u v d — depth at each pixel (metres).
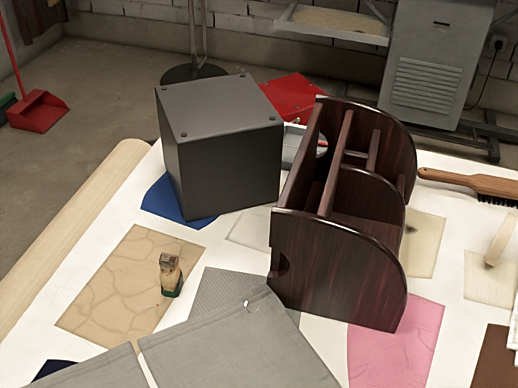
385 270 0.556
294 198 0.630
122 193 0.826
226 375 0.583
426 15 2.082
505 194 0.802
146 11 3.061
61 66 3.026
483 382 0.581
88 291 0.674
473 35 2.071
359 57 2.816
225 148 0.702
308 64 2.950
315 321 0.648
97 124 2.547
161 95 0.756
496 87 2.661
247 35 2.946
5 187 2.166
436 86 2.280
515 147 2.489
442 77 2.241
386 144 0.751
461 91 2.261
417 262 0.727
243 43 2.991
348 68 2.884
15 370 0.580
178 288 0.665
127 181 0.849
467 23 2.045
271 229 0.566
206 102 0.743
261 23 2.879
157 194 0.825
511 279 0.703
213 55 3.115
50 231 0.816
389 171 0.783
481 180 0.818
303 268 0.596
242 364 0.593
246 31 2.945
